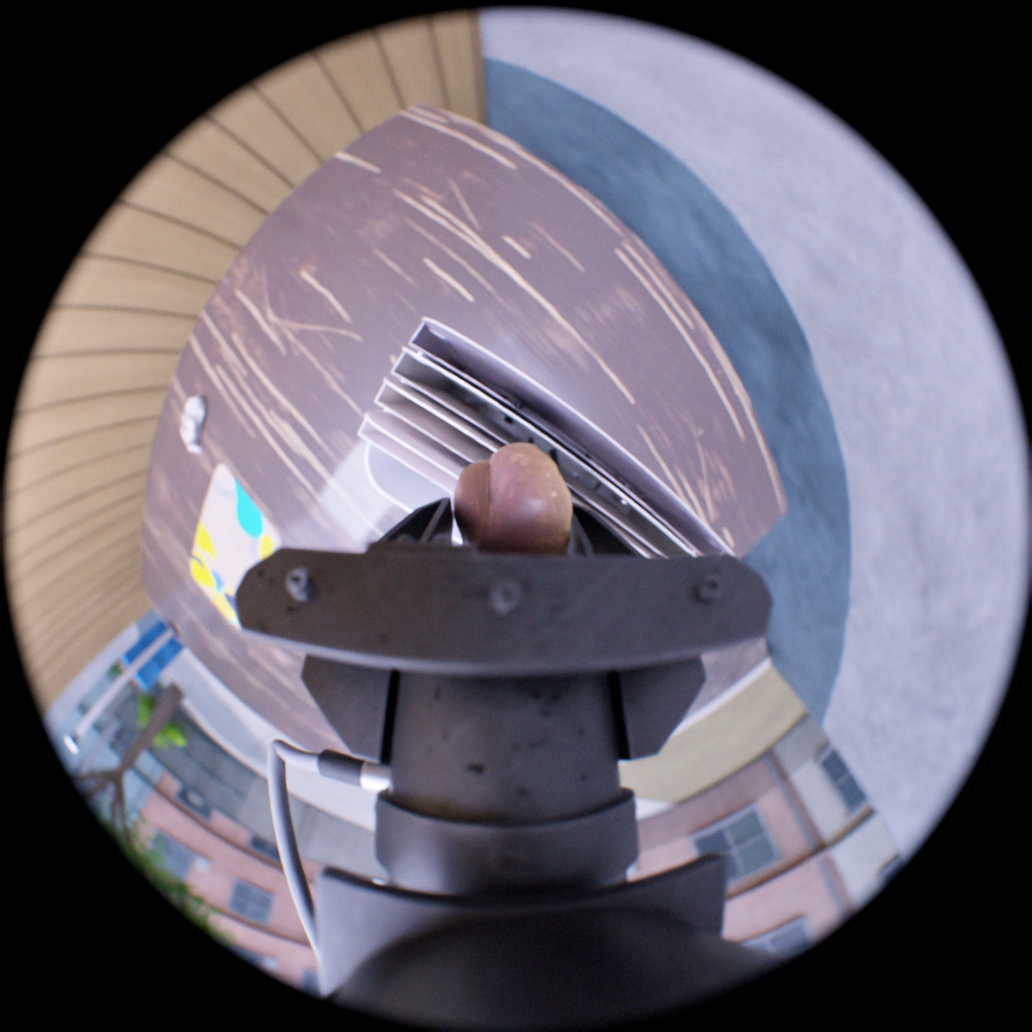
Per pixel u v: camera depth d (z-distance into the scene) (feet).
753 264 0.984
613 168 1.014
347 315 1.043
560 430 1.227
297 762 0.166
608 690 0.204
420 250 0.953
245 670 1.898
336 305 1.015
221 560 1.459
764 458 1.362
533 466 0.311
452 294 1.055
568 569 0.166
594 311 1.103
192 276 0.666
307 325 1.032
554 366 1.197
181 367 0.945
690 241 1.237
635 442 1.327
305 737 2.303
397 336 1.110
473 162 0.739
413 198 0.817
